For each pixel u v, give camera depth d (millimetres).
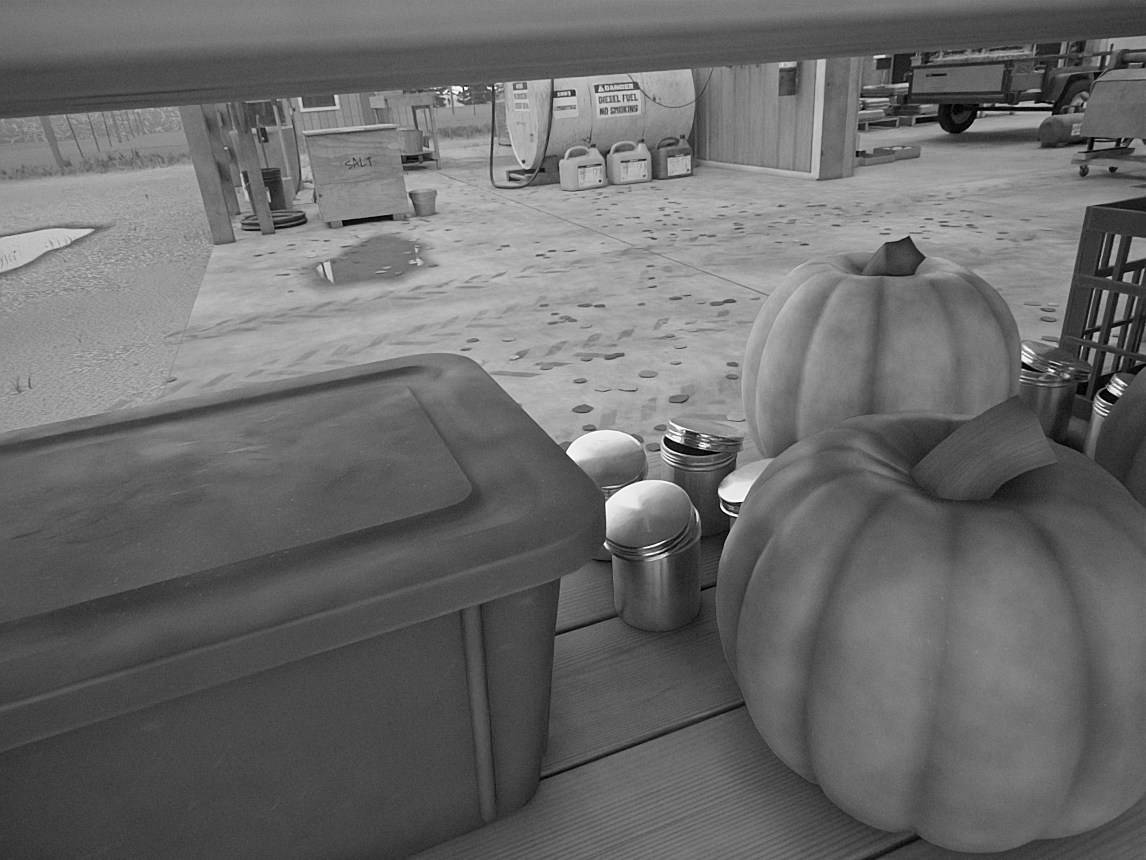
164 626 361
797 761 491
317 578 389
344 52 114
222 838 433
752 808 529
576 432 1952
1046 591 392
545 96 6461
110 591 392
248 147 5097
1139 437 665
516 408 577
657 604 690
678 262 3647
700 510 829
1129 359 969
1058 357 956
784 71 5768
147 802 399
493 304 3174
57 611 381
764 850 500
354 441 543
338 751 437
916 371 731
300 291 3641
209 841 430
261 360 2691
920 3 144
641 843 511
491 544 407
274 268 4201
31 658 346
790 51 324
